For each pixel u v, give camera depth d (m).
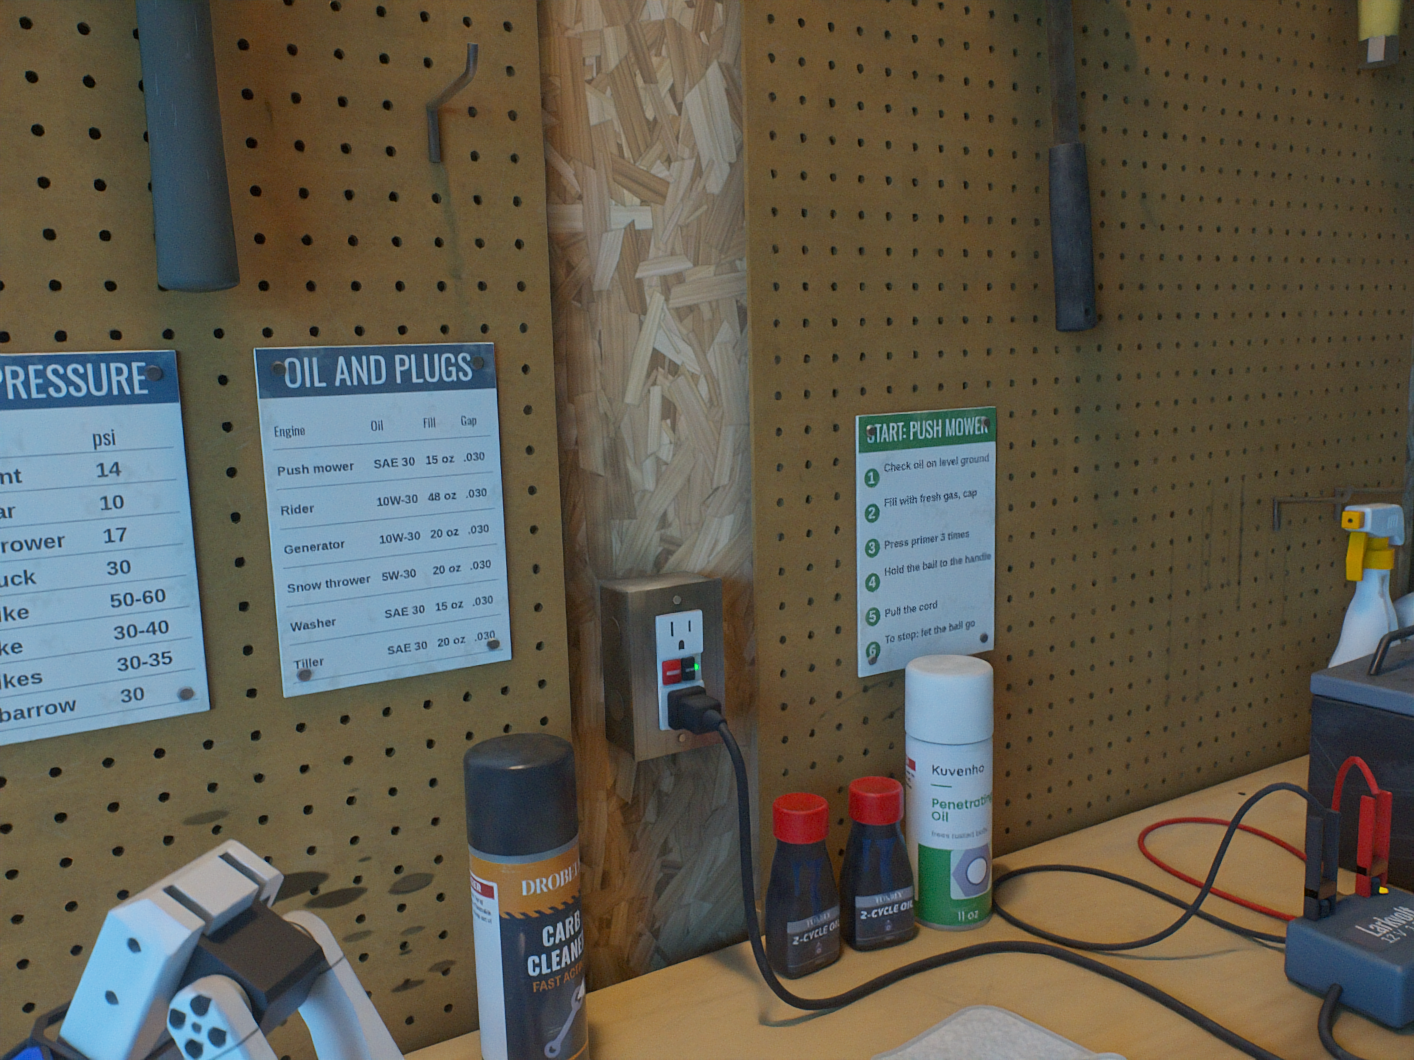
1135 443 1.039
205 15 0.583
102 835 0.644
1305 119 1.108
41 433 0.604
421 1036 0.755
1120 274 1.004
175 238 0.583
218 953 0.347
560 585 0.768
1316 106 1.114
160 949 0.335
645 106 0.785
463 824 0.753
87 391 0.613
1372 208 1.179
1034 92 0.929
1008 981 0.806
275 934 0.364
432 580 0.720
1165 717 1.105
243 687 0.673
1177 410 1.063
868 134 0.852
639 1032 0.758
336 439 0.681
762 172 0.810
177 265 0.584
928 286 0.897
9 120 0.584
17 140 0.587
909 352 0.895
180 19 0.574
